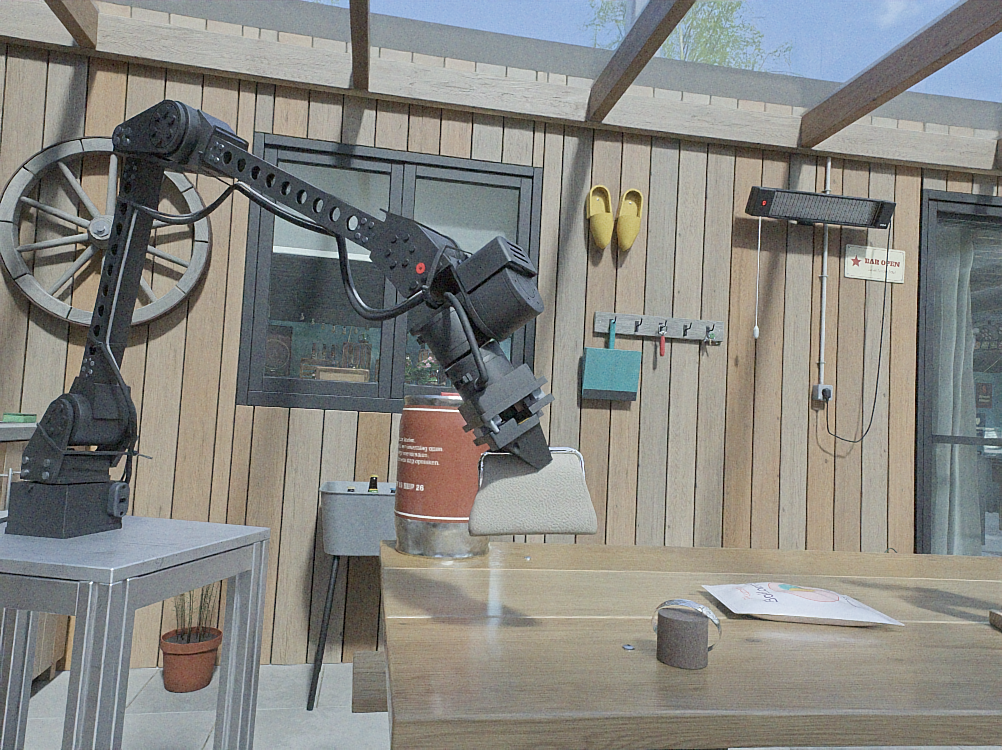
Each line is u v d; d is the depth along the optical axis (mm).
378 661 1425
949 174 3301
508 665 589
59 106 2616
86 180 2620
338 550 2315
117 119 2650
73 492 881
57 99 2616
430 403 1037
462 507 1023
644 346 2991
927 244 3277
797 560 1183
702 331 3019
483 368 563
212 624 2623
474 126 2899
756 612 774
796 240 3145
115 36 2616
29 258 2572
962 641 753
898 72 2564
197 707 2262
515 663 595
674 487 2984
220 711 972
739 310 3079
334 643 2700
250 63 2698
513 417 626
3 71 2590
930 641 744
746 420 3059
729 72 3123
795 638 720
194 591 2617
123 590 746
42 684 2406
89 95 2637
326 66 2750
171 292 2589
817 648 691
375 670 1374
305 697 2371
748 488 3045
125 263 886
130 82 2665
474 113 2902
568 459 624
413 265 630
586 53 3004
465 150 2888
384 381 2801
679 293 3031
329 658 2694
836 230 3183
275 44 2719
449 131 2879
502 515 611
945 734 551
